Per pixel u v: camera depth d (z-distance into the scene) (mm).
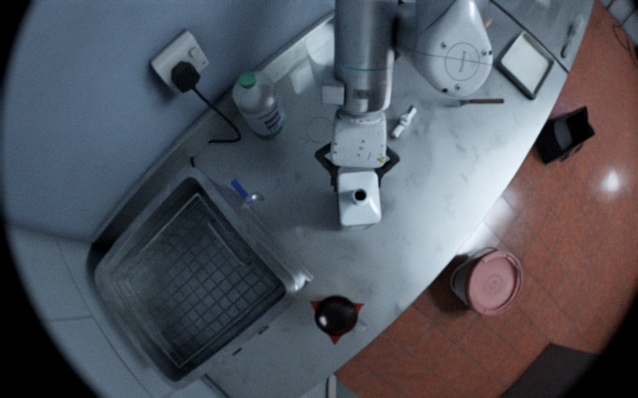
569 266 1450
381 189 733
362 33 433
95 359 324
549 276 1444
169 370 385
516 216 1573
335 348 619
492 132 773
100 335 396
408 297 654
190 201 489
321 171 748
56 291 358
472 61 340
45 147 349
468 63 342
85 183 495
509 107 795
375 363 1354
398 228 704
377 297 657
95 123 436
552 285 1424
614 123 1751
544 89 816
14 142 273
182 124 665
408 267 676
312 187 737
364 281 669
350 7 419
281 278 423
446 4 318
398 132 753
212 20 513
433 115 788
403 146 764
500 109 793
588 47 1985
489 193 723
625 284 1334
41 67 265
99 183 537
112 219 623
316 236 702
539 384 1022
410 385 1298
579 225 1527
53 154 375
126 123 510
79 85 356
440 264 675
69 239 525
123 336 465
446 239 693
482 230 1558
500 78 824
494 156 752
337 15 445
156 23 415
